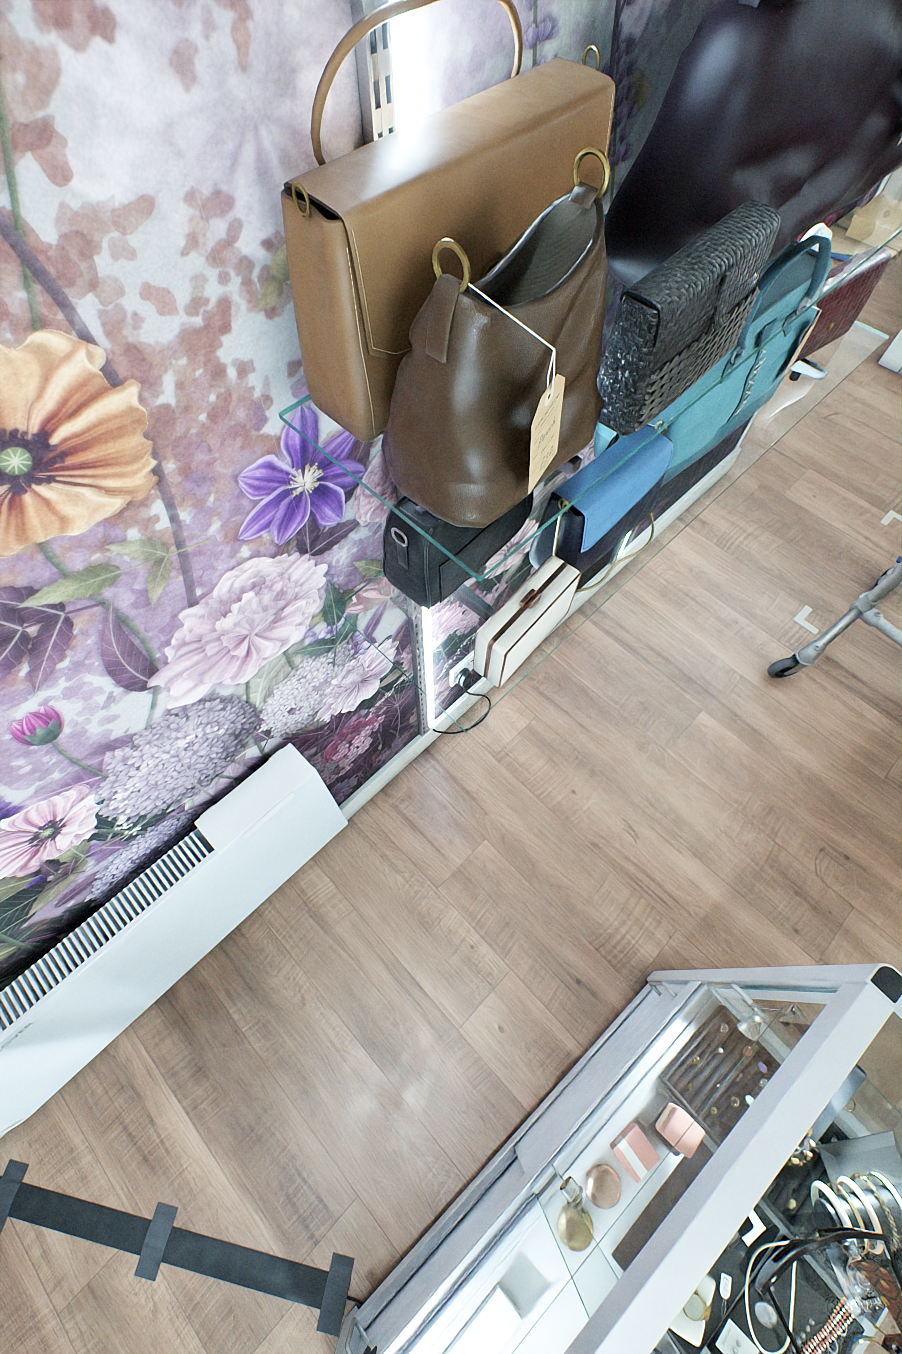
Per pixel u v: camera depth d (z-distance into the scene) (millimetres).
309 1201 1333
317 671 1044
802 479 2304
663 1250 627
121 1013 1195
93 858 922
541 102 480
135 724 785
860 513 2226
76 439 493
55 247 401
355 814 1725
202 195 443
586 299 442
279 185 477
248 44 404
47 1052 1054
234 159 443
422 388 428
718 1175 655
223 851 1021
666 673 1927
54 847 833
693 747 1812
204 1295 1264
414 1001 1509
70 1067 1187
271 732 1070
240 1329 1240
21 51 334
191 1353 1224
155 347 490
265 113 438
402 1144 1378
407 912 1604
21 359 429
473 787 1759
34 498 500
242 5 389
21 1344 1231
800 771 1777
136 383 498
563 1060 1451
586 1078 1294
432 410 434
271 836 1150
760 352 888
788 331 926
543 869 1653
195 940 1227
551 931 1582
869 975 733
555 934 1578
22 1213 1322
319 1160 1366
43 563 544
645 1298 601
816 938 1571
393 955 1557
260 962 1551
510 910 1606
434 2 430
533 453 430
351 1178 1351
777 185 592
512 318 367
